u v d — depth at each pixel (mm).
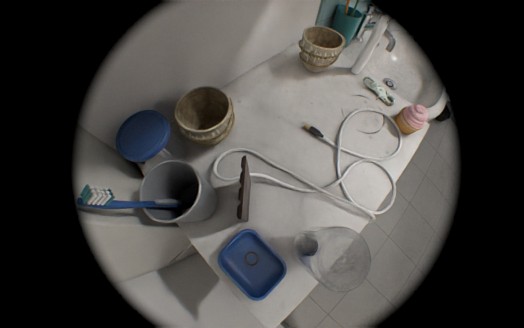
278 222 284
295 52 427
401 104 388
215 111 325
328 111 366
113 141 270
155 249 291
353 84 398
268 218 286
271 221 284
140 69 223
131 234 188
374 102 383
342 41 335
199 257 720
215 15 241
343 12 432
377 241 1082
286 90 380
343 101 378
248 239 266
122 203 142
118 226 157
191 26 229
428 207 1173
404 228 1116
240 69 377
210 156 318
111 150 263
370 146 342
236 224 280
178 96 312
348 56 479
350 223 288
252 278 249
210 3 219
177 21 209
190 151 320
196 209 197
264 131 342
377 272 1014
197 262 665
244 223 281
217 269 256
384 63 686
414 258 1043
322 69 389
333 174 317
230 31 284
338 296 962
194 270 593
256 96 370
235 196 296
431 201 1191
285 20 351
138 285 315
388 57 688
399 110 380
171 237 309
